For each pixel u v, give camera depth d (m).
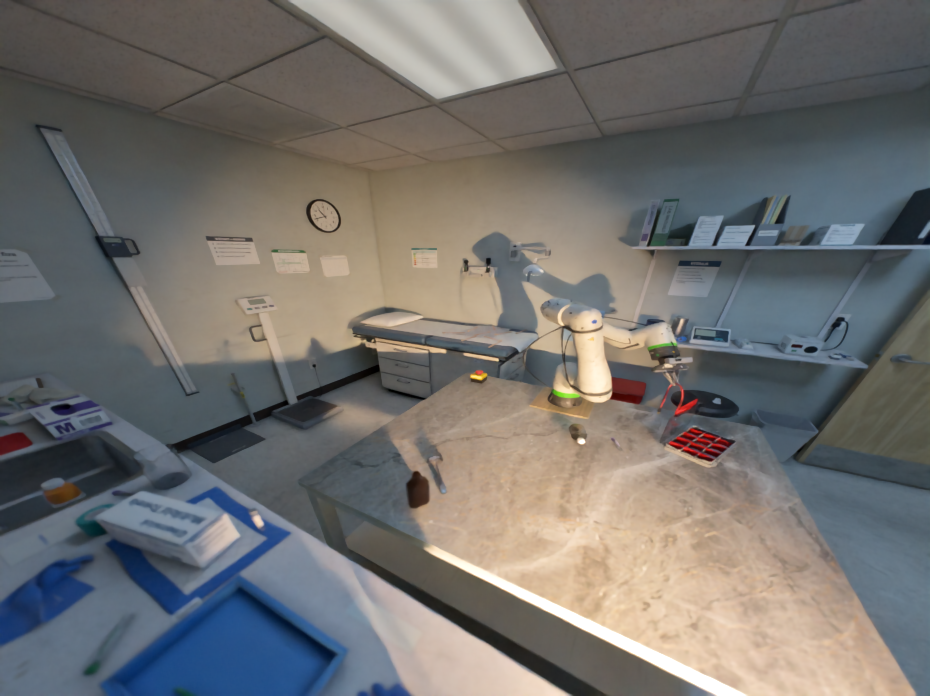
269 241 2.257
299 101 1.463
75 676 0.446
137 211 1.668
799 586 0.689
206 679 0.441
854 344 1.804
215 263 2.022
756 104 1.480
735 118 1.630
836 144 1.516
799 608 0.646
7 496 0.912
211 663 0.458
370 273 3.125
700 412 1.909
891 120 1.414
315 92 1.380
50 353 1.554
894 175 1.478
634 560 0.746
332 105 1.503
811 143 1.550
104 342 1.701
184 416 2.115
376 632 0.498
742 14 0.920
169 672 0.449
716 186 1.778
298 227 2.403
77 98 1.414
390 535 1.303
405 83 1.316
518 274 2.555
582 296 2.396
